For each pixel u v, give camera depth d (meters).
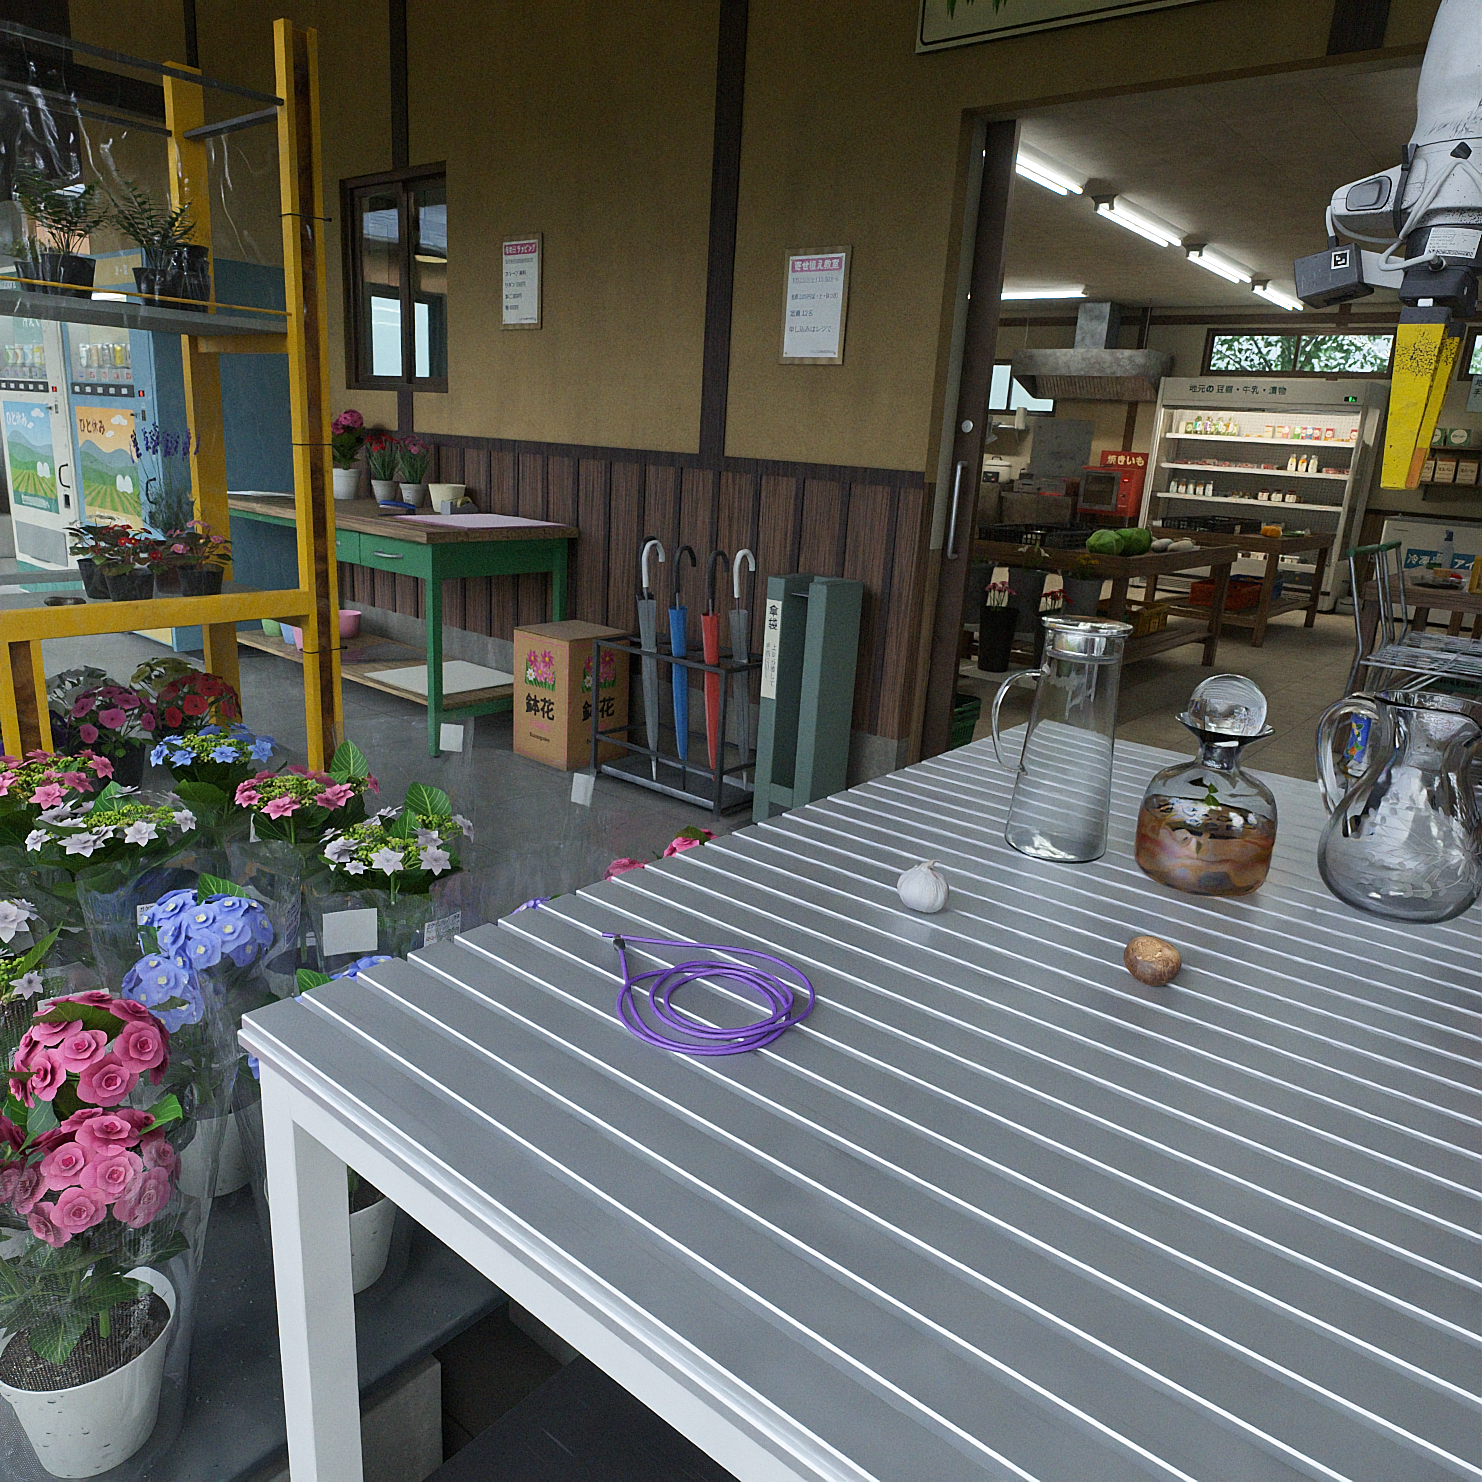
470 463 4.557
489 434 4.445
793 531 3.540
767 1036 0.840
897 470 3.254
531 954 0.945
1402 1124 0.775
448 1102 0.748
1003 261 3.126
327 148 4.826
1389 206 0.828
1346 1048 0.879
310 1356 0.877
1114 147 5.349
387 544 3.900
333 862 1.395
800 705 3.254
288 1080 0.781
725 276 3.538
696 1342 0.552
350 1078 0.753
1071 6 2.690
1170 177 5.840
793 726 3.413
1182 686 6.056
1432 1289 0.618
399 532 3.765
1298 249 7.501
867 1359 0.548
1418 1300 0.609
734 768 3.487
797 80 3.249
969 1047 0.842
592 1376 1.137
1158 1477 0.502
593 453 4.068
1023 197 6.526
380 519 4.020
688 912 1.056
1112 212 6.765
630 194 3.744
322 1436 0.906
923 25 2.943
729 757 3.900
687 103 3.523
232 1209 1.306
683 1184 0.680
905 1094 0.775
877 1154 0.708
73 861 1.440
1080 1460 0.499
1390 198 0.827
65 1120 0.977
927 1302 0.587
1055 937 1.044
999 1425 0.515
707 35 3.428
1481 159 0.782
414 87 4.377
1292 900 1.169
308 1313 0.866
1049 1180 0.692
